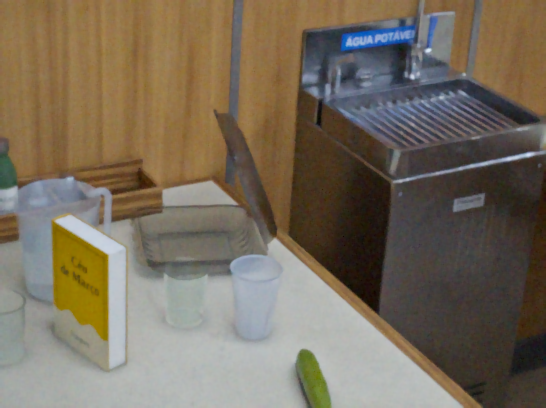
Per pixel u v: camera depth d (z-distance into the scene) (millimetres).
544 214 3099
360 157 2390
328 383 1895
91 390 1842
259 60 2476
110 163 2378
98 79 2314
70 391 1836
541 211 3088
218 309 2068
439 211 2393
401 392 1885
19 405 1798
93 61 2293
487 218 2468
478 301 2560
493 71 2807
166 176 2483
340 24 2538
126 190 2421
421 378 1922
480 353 2634
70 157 2355
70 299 1903
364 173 2383
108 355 1870
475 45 2744
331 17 2520
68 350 1933
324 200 2537
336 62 2513
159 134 2433
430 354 2555
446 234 2429
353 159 2409
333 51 2541
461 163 2368
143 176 2401
